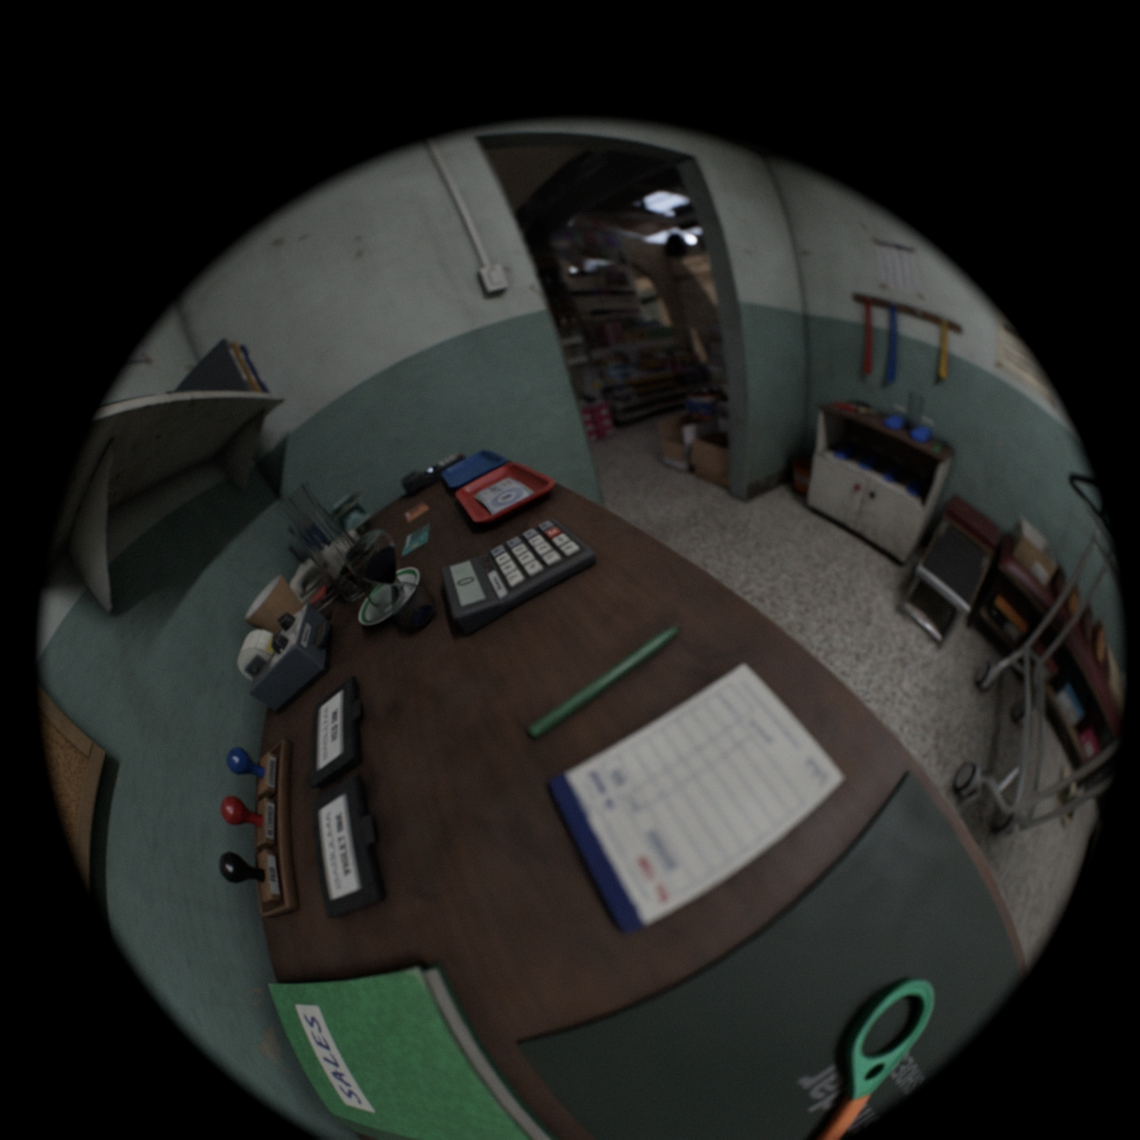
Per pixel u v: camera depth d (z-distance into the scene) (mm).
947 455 557
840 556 1199
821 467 1167
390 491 803
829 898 109
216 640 290
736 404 1179
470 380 685
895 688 803
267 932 148
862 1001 59
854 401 910
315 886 180
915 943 65
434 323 504
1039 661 331
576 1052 89
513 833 185
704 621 241
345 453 647
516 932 146
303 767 264
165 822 104
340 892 162
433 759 231
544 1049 92
